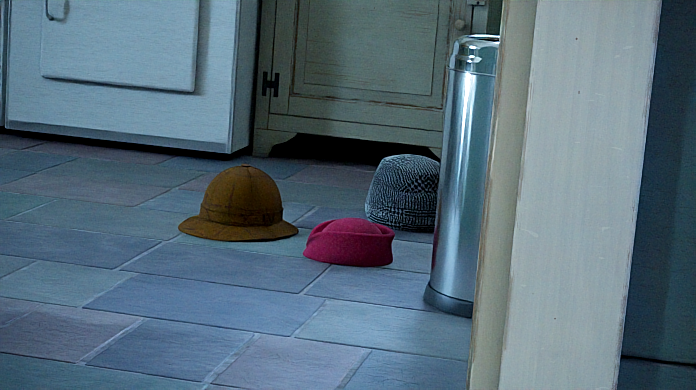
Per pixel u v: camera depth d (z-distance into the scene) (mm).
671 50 1034
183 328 2459
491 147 1155
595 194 1045
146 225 3275
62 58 4258
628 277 1051
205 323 2500
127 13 4189
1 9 4332
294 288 2799
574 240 1054
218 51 4174
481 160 2633
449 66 2697
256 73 4393
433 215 3426
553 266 1061
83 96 4293
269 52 4329
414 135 4270
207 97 4205
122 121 4277
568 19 1029
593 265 1054
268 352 2358
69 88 4299
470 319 2670
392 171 3436
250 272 2903
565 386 1073
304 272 2939
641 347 1074
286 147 4651
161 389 2129
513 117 1067
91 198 3539
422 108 4254
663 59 1036
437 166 3473
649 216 1057
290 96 4337
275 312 2610
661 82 1039
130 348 2323
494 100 1148
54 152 4182
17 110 4349
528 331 1073
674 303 1063
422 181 3419
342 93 4305
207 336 2423
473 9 4170
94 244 3040
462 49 2650
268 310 2620
